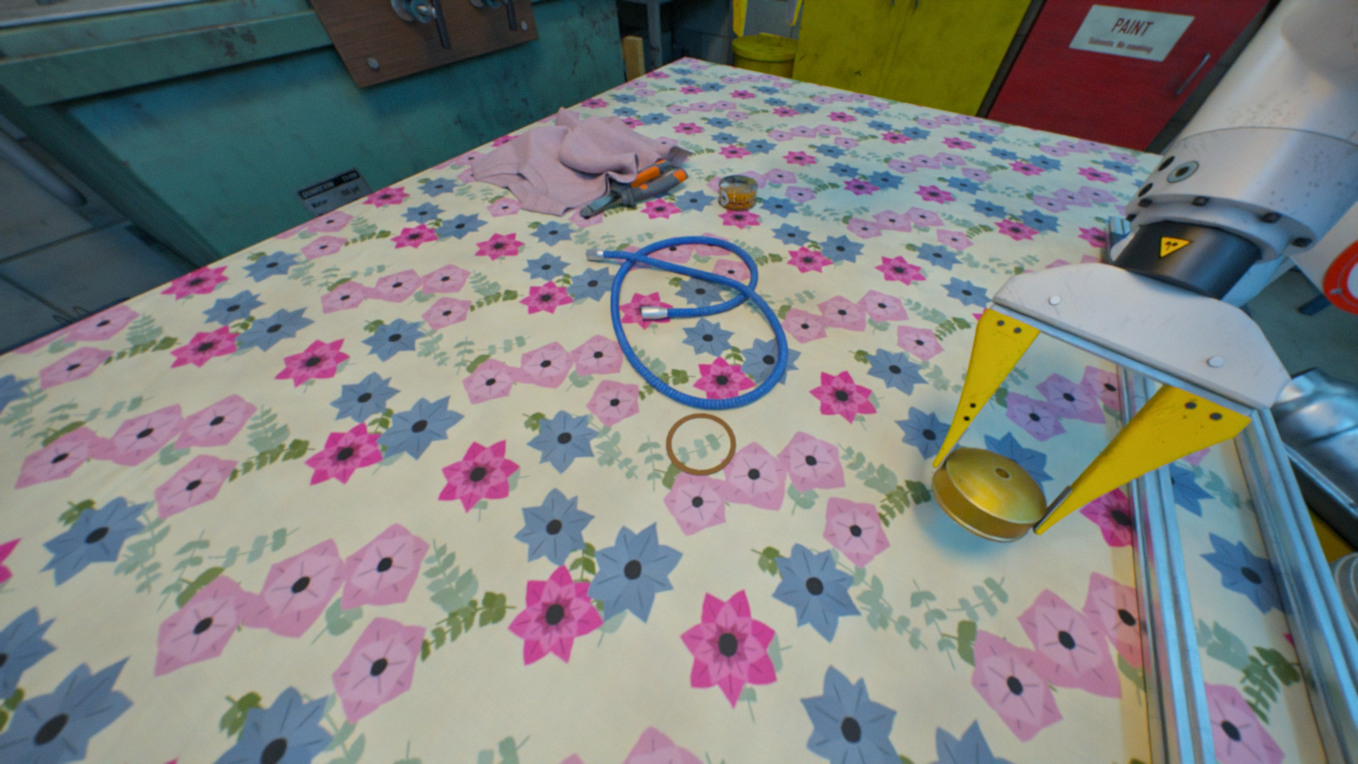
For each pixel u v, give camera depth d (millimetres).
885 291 530
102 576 298
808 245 590
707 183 698
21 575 297
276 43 585
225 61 553
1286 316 1620
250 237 658
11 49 439
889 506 348
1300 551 315
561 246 571
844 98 987
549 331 467
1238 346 214
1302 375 929
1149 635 287
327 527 324
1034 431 401
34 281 1025
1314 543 319
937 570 317
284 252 544
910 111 944
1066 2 1466
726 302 491
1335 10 178
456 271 530
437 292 503
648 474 360
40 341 435
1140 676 278
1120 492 363
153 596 291
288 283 505
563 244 574
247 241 657
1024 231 632
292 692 260
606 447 376
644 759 245
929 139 845
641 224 612
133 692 258
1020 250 599
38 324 1055
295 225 699
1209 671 281
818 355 456
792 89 1017
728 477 361
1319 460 897
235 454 361
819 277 544
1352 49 174
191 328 453
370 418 388
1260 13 1544
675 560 316
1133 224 249
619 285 508
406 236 575
